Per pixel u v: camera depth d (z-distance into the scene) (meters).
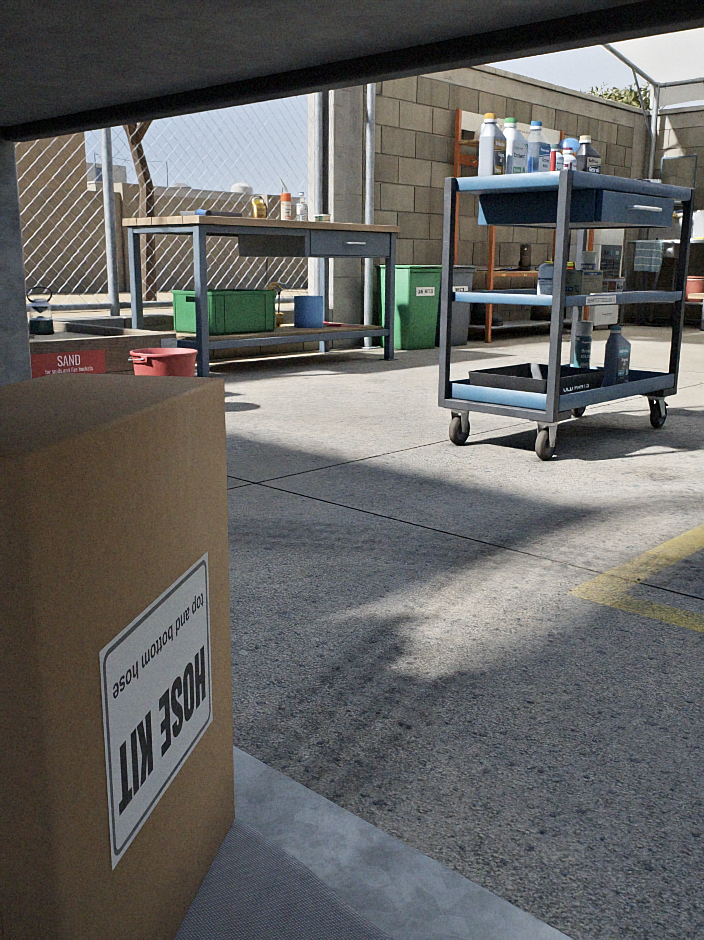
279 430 3.408
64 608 0.296
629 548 2.032
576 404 2.924
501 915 0.436
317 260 6.445
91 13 0.342
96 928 0.332
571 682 1.380
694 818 1.044
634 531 2.162
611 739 1.215
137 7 0.334
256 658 1.453
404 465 2.841
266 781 0.547
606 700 1.324
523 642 1.523
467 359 5.967
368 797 1.079
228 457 2.933
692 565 1.921
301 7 0.332
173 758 0.403
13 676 0.288
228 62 0.425
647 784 1.111
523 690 1.352
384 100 6.565
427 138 6.977
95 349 3.827
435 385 4.693
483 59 0.377
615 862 0.966
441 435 3.339
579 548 2.029
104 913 0.339
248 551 1.985
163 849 0.397
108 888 0.341
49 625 0.287
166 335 4.079
